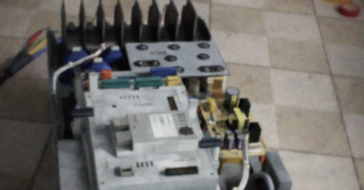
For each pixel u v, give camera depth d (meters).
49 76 1.008
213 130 0.843
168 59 0.996
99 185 0.703
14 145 1.133
